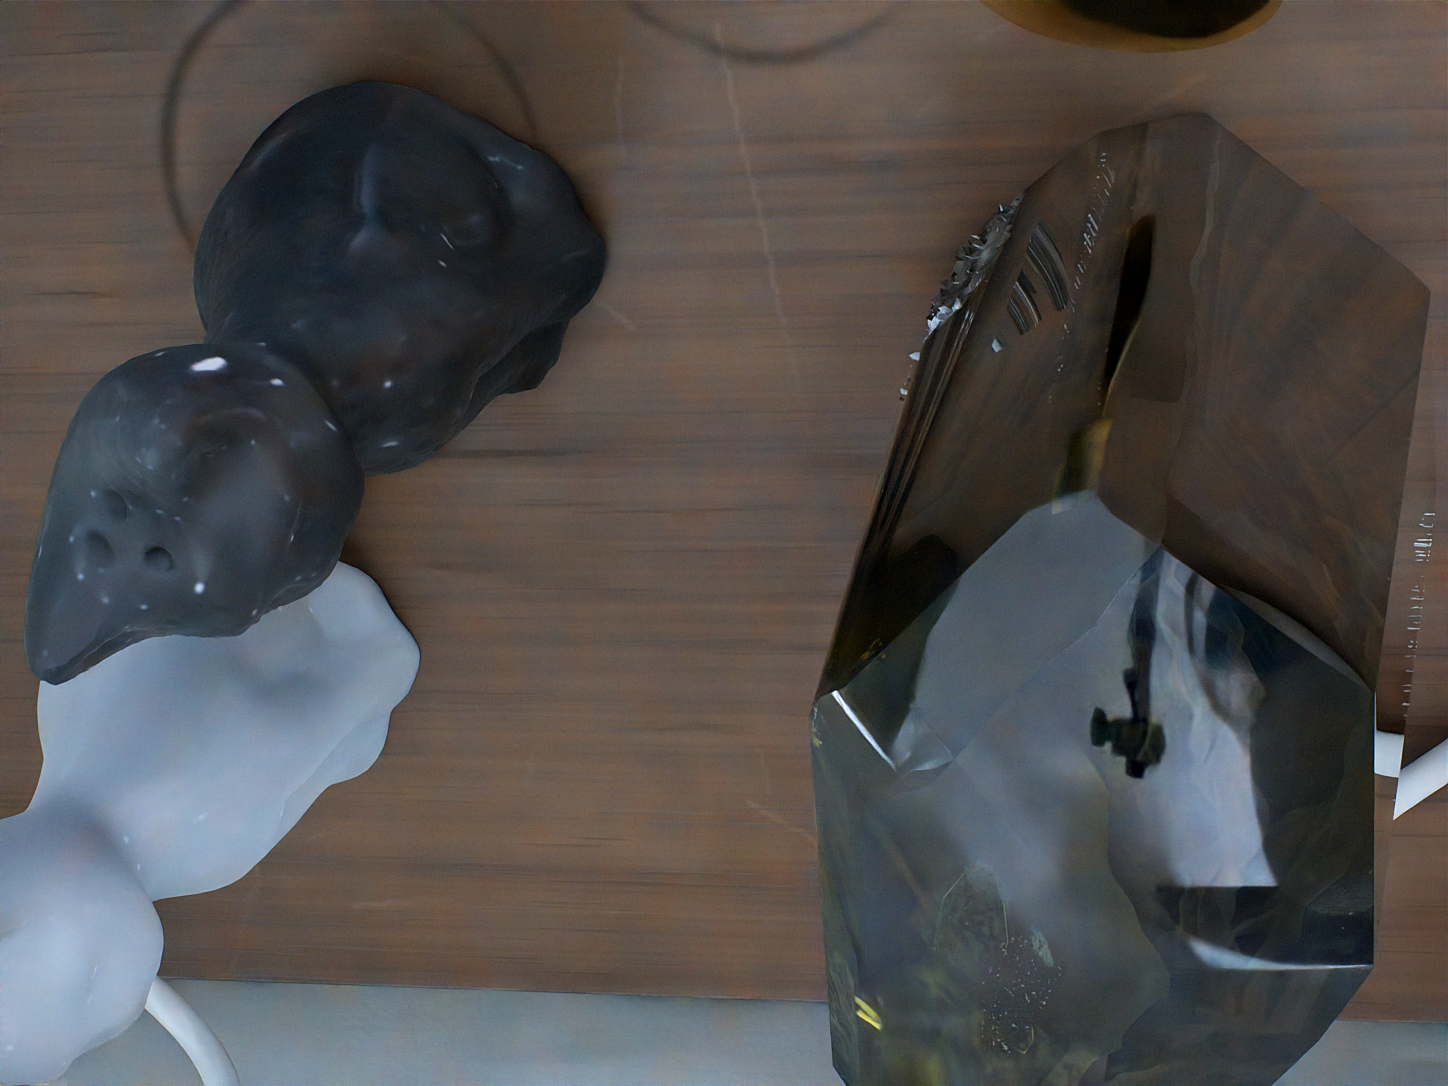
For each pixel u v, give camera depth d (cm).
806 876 44.2
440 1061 49.2
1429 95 37.9
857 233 40.2
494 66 40.4
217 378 31.8
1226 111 38.5
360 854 45.7
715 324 41.1
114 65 41.6
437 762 44.8
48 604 32.3
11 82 42.0
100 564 32.3
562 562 43.0
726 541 42.3
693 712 43.5
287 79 41.1
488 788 44.7
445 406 36.6
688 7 39.5
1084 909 26.9
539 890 45.2
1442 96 37.8
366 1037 50.1
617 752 44.0
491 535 43.1
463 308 36.7
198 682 40.0
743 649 42.9
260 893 46.3
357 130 38.6
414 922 45.9
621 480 42.3
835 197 40.1
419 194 38.0
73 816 37.4
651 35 39.8
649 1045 49.1
